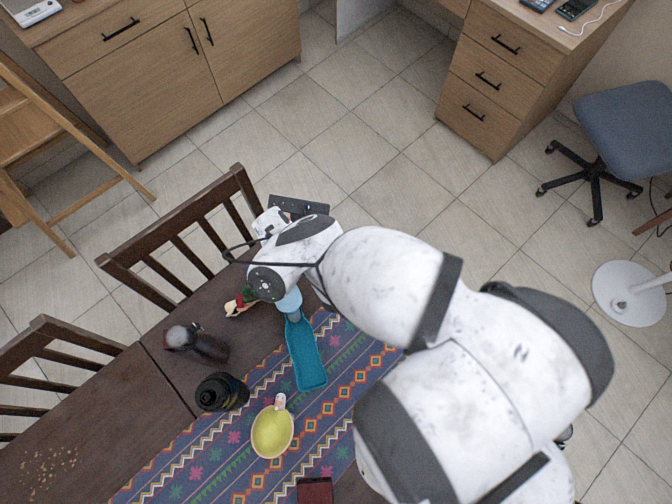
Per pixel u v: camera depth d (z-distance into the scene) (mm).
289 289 620
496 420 260
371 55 2363
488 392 266
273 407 880
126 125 1786
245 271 1006
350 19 2322
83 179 2045
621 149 1527
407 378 292
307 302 1019
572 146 2101
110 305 1790
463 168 2055
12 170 1905
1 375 847
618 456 1547
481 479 264
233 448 890
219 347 887
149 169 2066
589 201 1975
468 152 2093
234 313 981
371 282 318
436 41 2402
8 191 1493
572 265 1847
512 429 261
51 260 1875
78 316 1772
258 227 739
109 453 890
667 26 1600
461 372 276
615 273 1802
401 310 304
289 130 2157
